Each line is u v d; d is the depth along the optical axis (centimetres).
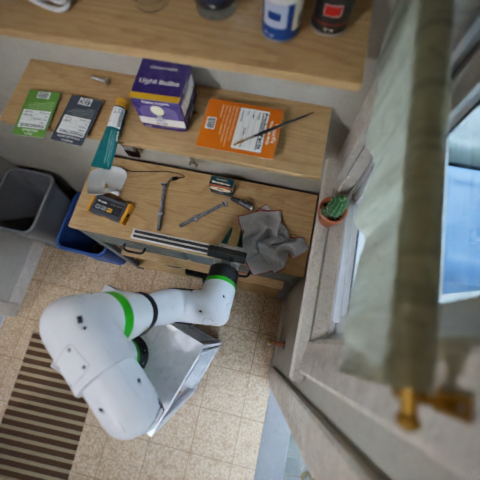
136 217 134.4
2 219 180.8
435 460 28.3
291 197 135.4
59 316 57.9
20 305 213.4
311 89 84.7
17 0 59.6
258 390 196.0
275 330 206.2
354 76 52.6
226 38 55.7
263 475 182.4
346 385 49.9
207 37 55.8
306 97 87.8
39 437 190.5
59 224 192.7
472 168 137.0
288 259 127.6
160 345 116.7
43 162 173.6
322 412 67.1
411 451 32.2
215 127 84.4
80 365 55.3
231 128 84.2
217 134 83.7
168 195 137.0
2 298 199.5
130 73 93.7
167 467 184.9
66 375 56.4
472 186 128.9
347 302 89.3
